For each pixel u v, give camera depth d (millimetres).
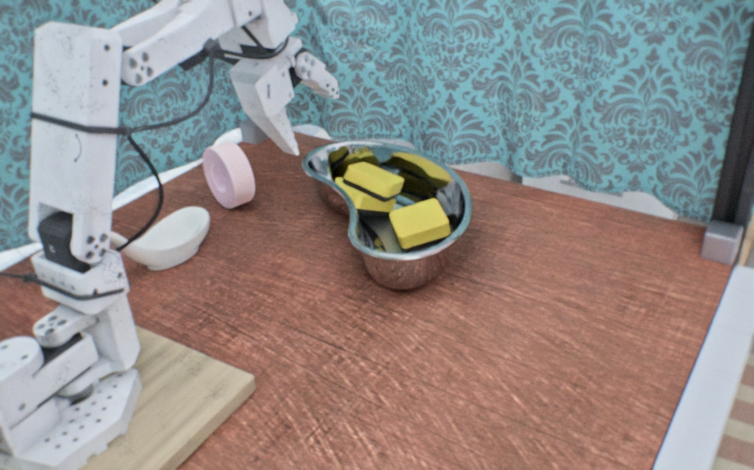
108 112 438
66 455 451
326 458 476
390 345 572
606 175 759
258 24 552
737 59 623
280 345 579
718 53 634
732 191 646
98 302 463
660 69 695
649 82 705
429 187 748
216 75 923
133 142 455
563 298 613
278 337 588
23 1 668
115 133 441
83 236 442
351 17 847
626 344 558
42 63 441
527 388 522
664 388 515
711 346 555
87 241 450
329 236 722
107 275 465
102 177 445
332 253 694
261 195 807
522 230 712
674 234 690
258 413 515
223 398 509
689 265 645
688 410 500
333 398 524
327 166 788
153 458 464
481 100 810
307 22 898
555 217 730
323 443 488
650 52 689
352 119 912
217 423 502
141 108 822
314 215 761
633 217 722
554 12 713
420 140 865
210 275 673
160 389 520
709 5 627
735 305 597
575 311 597
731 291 613
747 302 599
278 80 584
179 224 725
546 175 806
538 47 732
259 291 646
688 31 655
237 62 600
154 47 457
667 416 492
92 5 741
